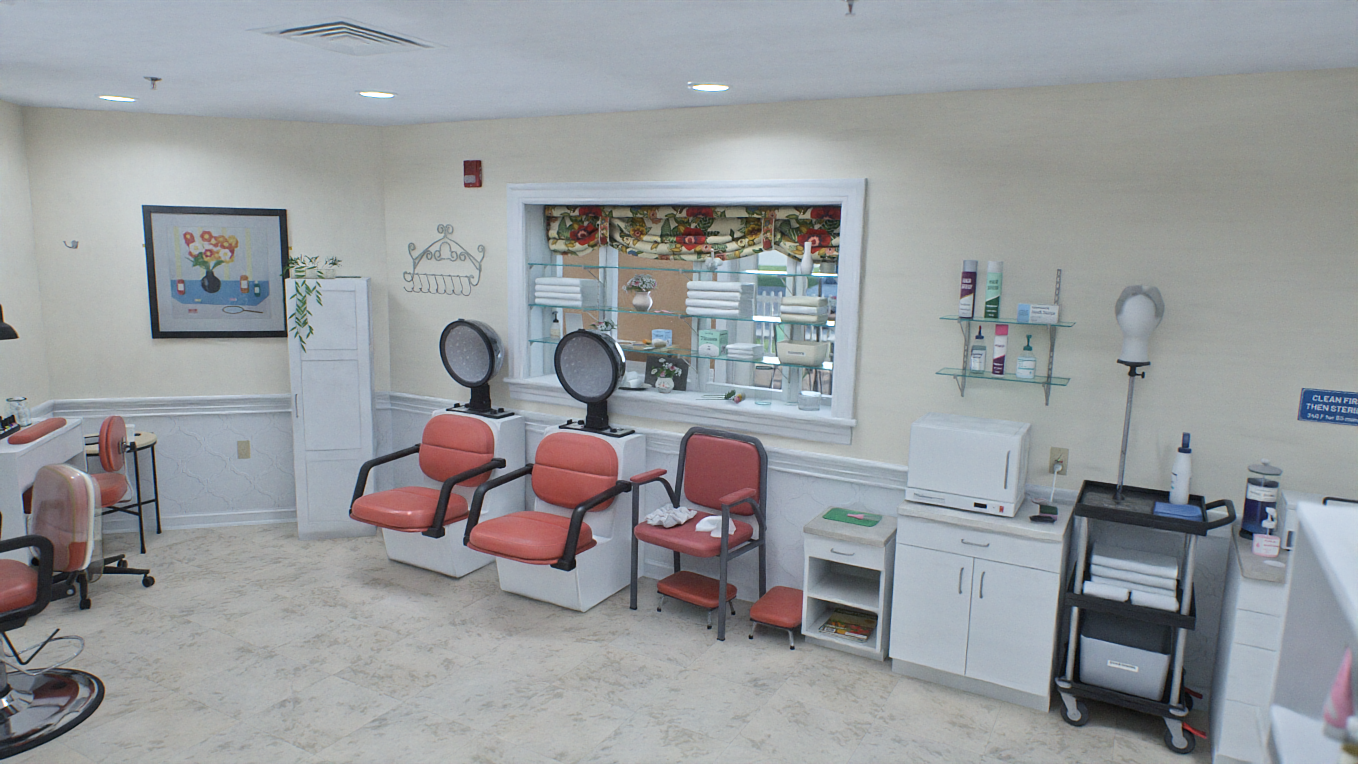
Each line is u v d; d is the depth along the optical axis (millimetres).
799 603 4001
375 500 4458
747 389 4519
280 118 4978
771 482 4247
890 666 3740
